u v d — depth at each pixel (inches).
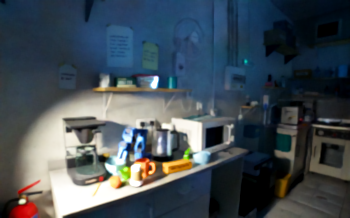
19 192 34.96
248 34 95.30
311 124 114.66
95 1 45.40
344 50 118.21
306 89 138.14
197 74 72.10
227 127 61.01
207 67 75.54
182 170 44.60
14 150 37.00
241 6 89.55
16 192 37.67
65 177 38.40
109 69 50.00
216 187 71.65
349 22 115.77
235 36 87.31
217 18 77.64
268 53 108.70
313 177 113.42
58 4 40.01
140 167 36.24
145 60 56.88
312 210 79.59
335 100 122.63
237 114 93.00
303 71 131.29
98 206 29.44
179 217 43.79
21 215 34.09
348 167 102.34
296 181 109.06
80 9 43.29
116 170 41.00
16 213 33.98
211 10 74.79
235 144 94.28
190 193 45.52
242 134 98.05
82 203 29.20
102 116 49.88
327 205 83.16
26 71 37.38
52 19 39.58
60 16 40.59
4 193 36.37
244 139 100.00
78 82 45.02
